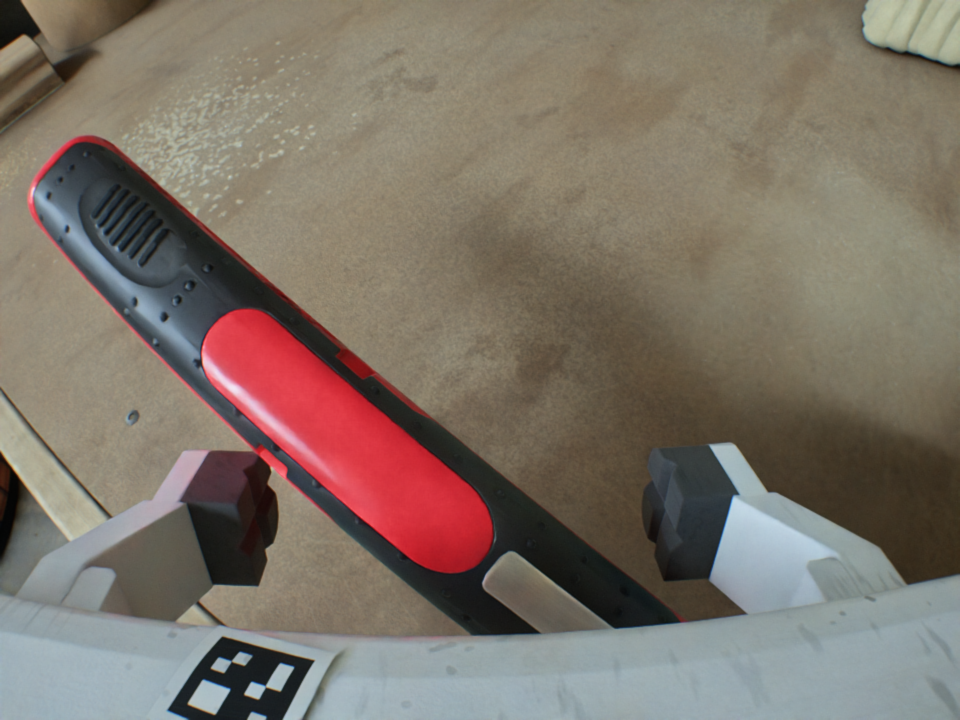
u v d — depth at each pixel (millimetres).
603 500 156
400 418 90
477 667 52
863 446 150
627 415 168
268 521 102
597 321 186
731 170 213
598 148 229
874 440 150
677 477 93
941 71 235
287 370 89
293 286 215
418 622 147
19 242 271
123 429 193
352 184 240
